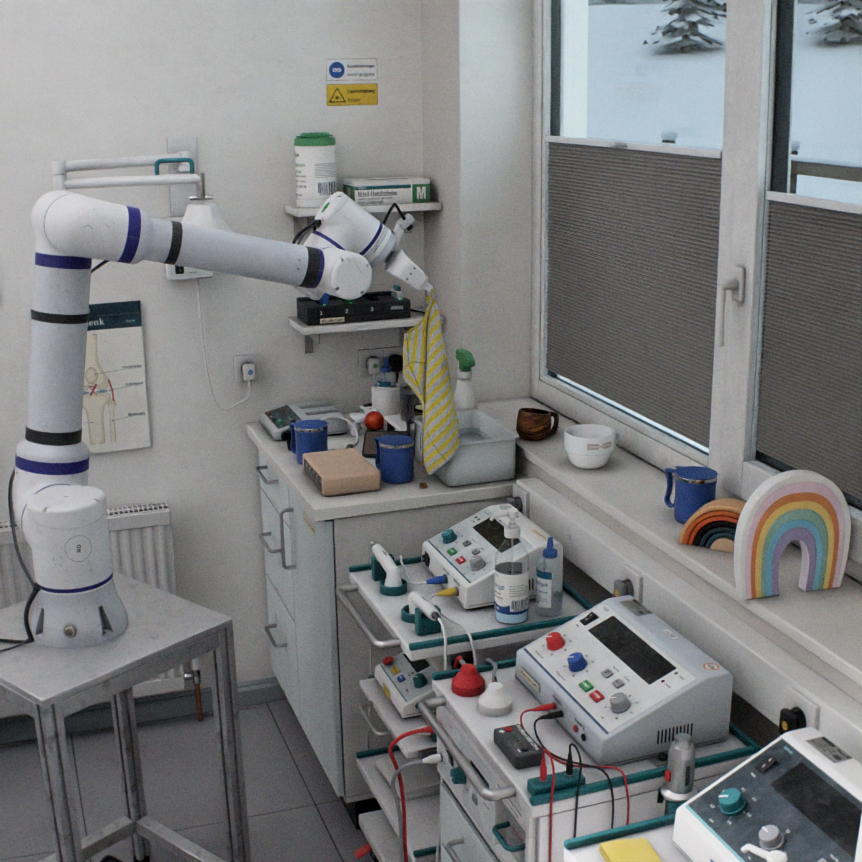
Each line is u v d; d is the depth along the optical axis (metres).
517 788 1.889
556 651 2.181
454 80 3.199
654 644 2.088
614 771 1.929
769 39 2.213
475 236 3.299
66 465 2.484
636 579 2.388
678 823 1.712
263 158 3.341
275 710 3.720
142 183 3.040
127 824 2.883
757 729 2.141
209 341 3.426
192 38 3.187
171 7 3.146
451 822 2.232
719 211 2.483
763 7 2.192
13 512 2.534
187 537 3.556
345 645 2.927
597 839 1.738
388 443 2.944
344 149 3.413
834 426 2.189
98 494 2.394
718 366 2.528
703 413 2.618
